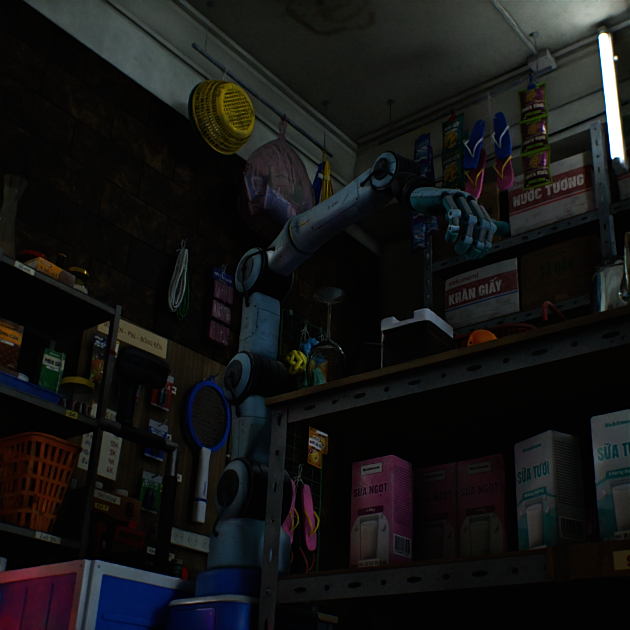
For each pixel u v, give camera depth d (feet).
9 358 7.934
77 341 9.653
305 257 6.517
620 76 11.998
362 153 14.274
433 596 5.501
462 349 4.951
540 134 11.248
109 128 10.743
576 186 11.542
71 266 9.820
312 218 6.315
